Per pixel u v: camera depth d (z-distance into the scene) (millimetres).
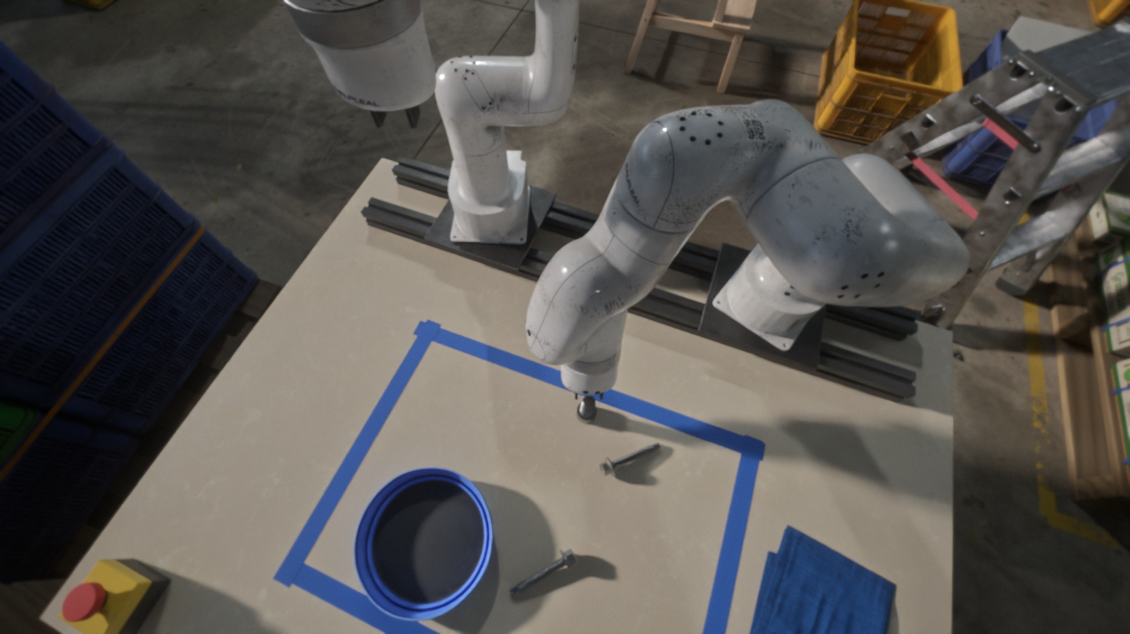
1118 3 2280
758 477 636
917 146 1388
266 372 718
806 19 2435
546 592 577
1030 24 1836
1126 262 1425
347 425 678
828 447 653
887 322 698
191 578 589
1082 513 1320
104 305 1191
